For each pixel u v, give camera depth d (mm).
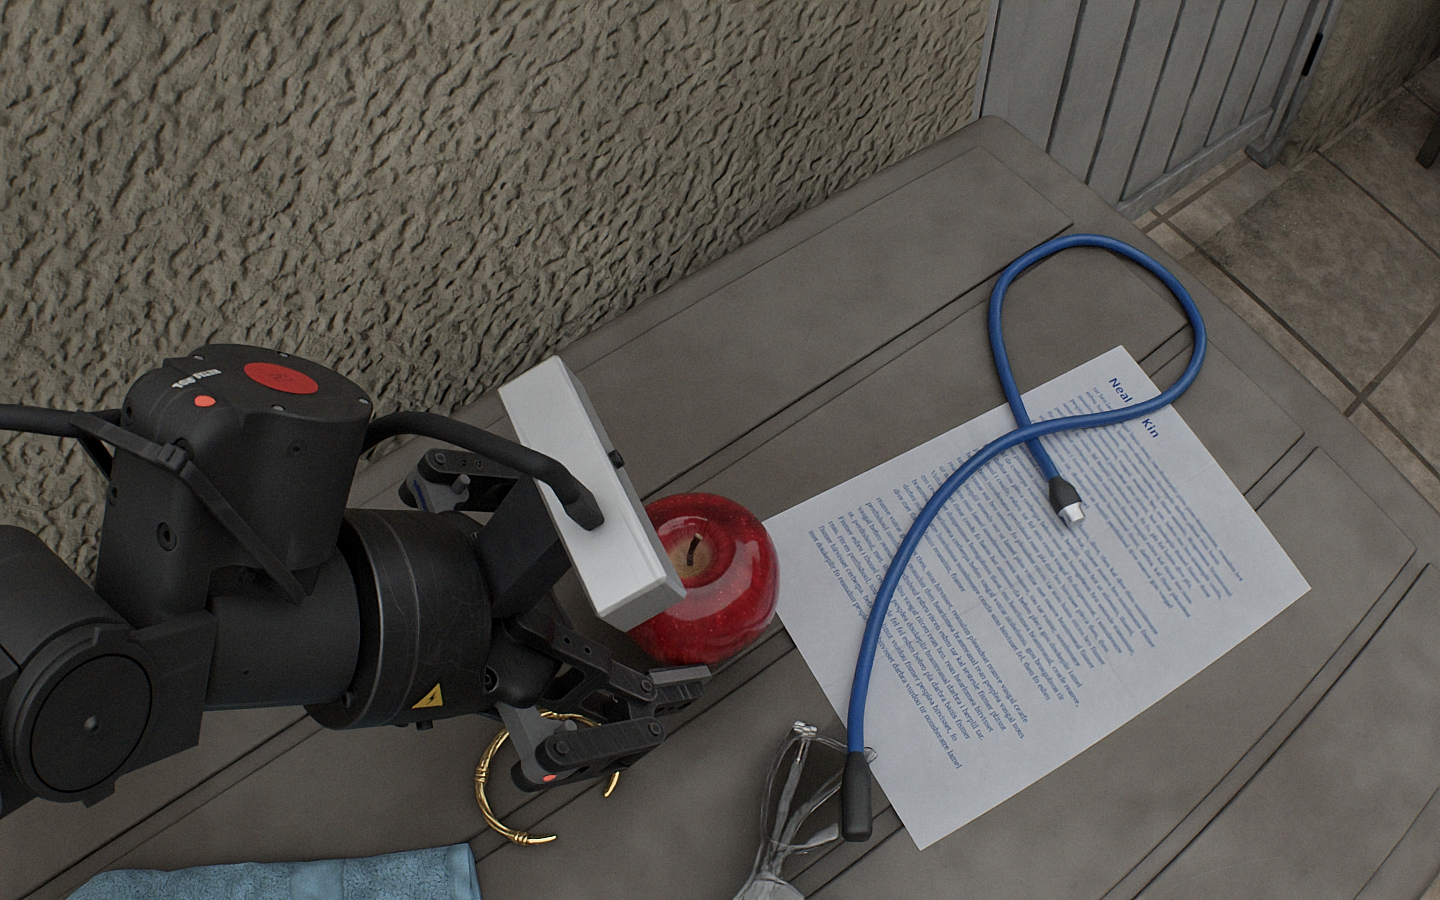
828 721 467
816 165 733
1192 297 600
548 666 371
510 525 344
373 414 625
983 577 503
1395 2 1313
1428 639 472
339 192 491
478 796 443
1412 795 428
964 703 469
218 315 491
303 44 416
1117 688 470
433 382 641
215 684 272
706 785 452
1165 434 544
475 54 485
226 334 503
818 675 478
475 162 537
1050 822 437
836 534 517
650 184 640
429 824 441
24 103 338
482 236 580
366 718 313
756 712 470
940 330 583
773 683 477
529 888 426
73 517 506
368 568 310
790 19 606
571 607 499
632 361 575
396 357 603
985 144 670
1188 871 420
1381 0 1263
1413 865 411
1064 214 632
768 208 735
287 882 409
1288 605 488
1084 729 460
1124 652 479
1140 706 464
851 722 448
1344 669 470
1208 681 469
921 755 457
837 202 641
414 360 616
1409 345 1326
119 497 247
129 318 452
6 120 336
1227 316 592
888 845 435
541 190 584
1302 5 1191
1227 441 542
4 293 389
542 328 673
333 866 416
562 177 587
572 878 429
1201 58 1107
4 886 407
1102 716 463
